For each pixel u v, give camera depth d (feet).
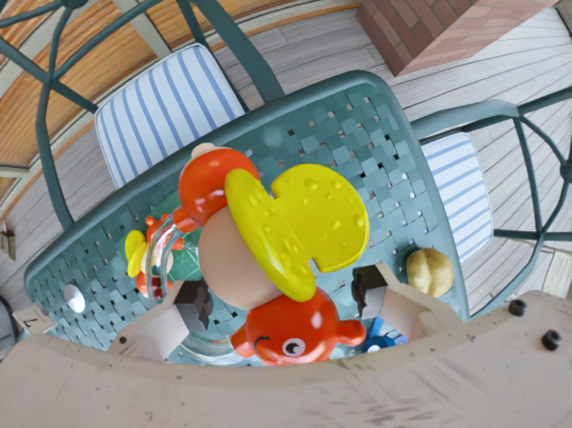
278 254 0.191
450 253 1.082
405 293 0.230
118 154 1.714
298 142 1.005
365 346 1.048
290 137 1.000
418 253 0.964
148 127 1.726
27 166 2.770
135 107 1.699
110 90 2.934
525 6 1.314
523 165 3.759
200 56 1.741
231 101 1.797
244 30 3.162
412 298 0.219
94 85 2.845
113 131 1.697
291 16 3.240
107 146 1.713
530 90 3.748
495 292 3.823
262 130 0.991
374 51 3.389
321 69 3.341
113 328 0.970
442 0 1.669
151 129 1.730
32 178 2.987
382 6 2.591
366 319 1.062
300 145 1.007
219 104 1.769
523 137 1.404
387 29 2.848
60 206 1.116
